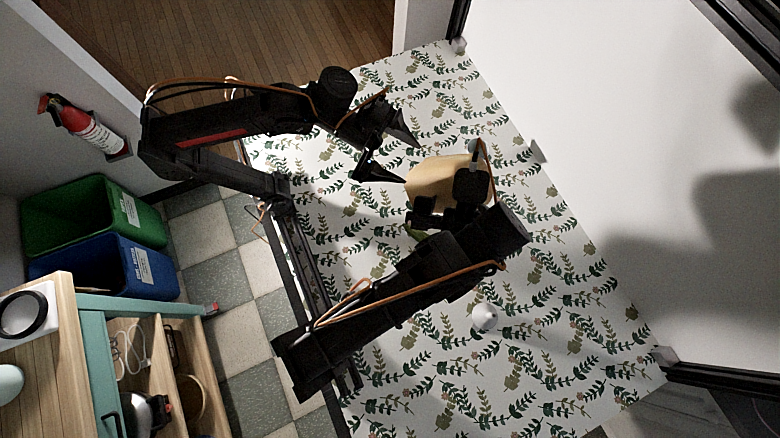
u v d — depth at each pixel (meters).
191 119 0.548
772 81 0.468
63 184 1.477
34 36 0.951
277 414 1.566
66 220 1.593
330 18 2.399
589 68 0.772
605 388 0.862
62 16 1.299
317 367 0.405
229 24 2.335
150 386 1.169
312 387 0.418
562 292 0.940
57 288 0.856
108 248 1.475
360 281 0.405
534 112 1.003
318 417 1.570
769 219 0.567
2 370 0.740
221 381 1.601
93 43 1.453
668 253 0.771
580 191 0.955
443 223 0.507
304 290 0.888
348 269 0.932
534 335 0.898
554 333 0.902
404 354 0.866
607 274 0.963
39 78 1.054
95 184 1.507
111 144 1.296
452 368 0.861
